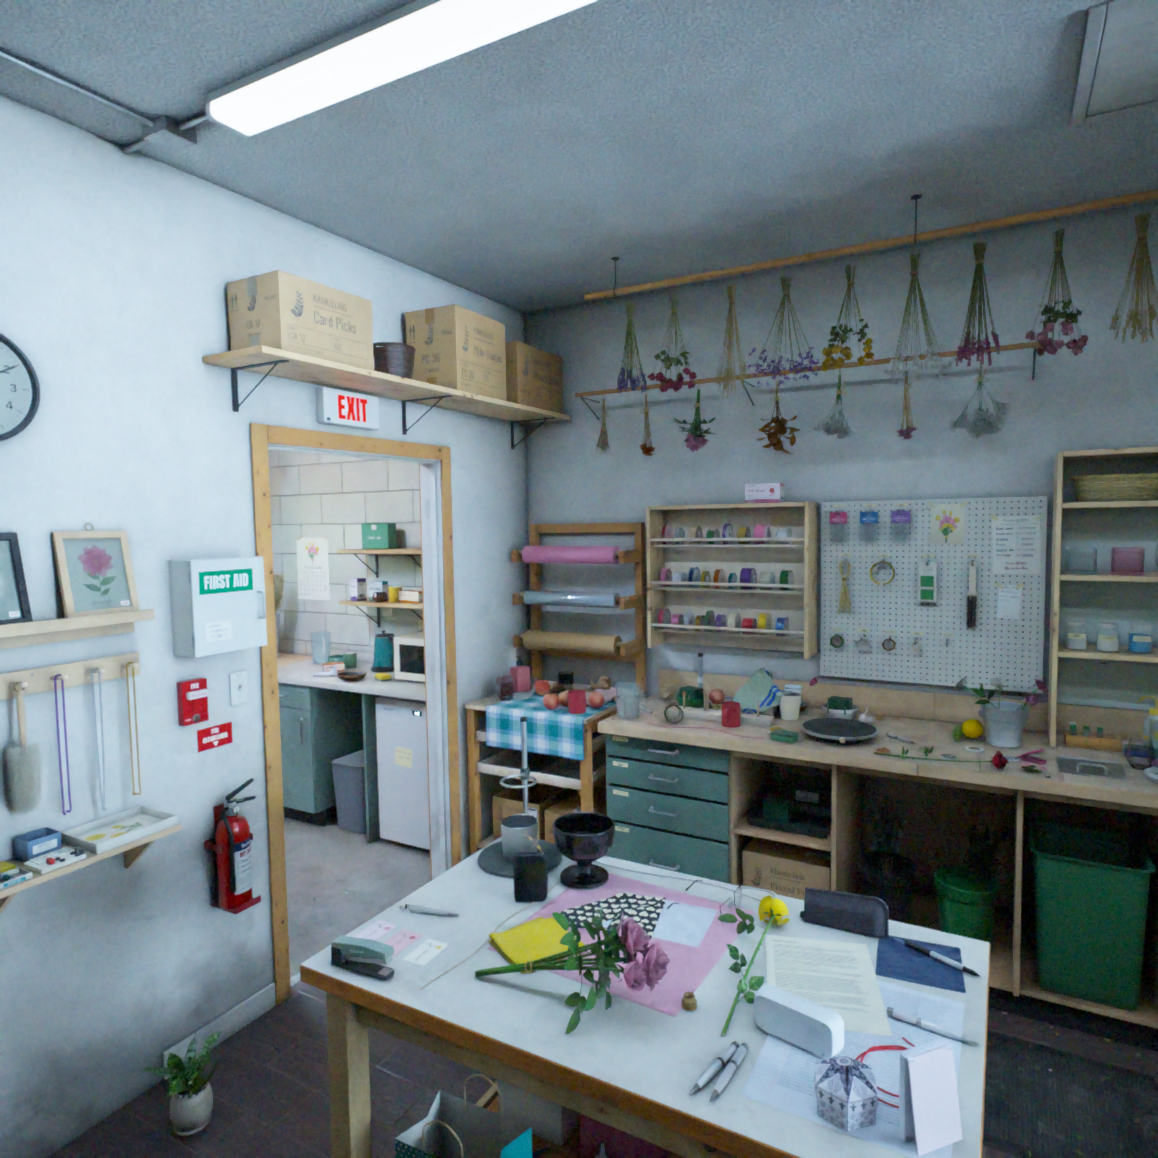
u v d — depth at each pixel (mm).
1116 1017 2581
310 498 5169
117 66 1936
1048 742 2999
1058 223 3029
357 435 3189
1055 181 2688
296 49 1875
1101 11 1772
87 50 1870
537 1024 1392
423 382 3092
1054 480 3029
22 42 1838
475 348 3398
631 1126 1300
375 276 3262
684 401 3831
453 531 3753
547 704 3607
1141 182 2711
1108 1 1753
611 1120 1319
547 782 3604
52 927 2205
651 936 1675
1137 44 1905
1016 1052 2562
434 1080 2478
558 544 4245
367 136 2296
